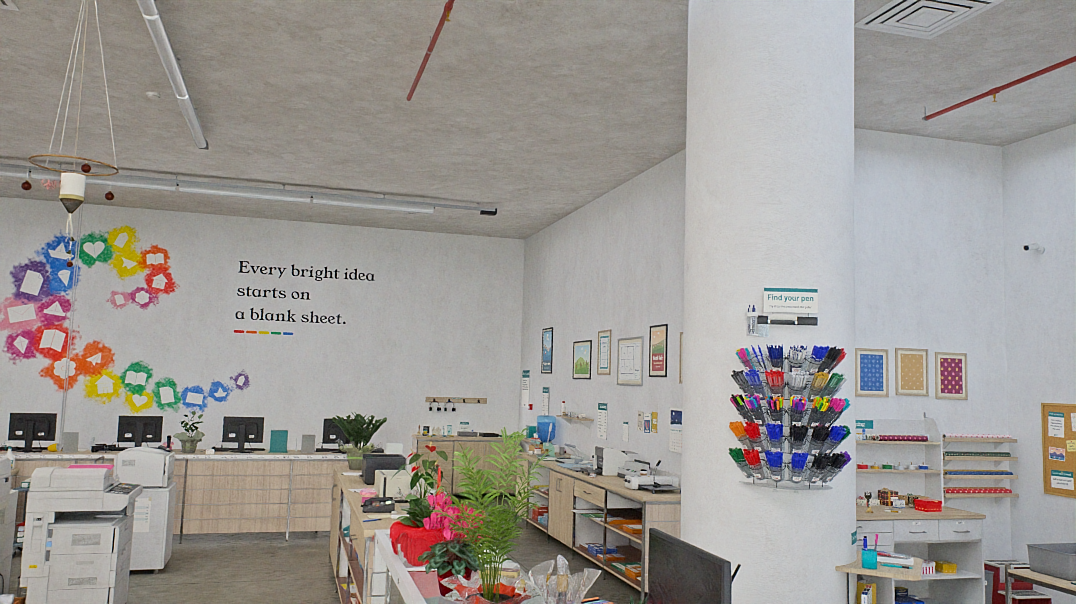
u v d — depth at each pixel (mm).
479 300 13706
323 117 7707
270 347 12735
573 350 11212
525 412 13356
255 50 6163
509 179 9847
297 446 12725
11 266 11861
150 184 10080
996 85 6401
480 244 13789
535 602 7045
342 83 6792
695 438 4377
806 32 4304
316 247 13048
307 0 5309
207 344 12490
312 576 7710
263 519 9242
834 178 4293
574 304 11334
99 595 5938
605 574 7944
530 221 12403
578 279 11234
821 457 3819
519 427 13648
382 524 5115
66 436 8976
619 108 7182
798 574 4041
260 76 6699
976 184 7842
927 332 7551
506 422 13662
